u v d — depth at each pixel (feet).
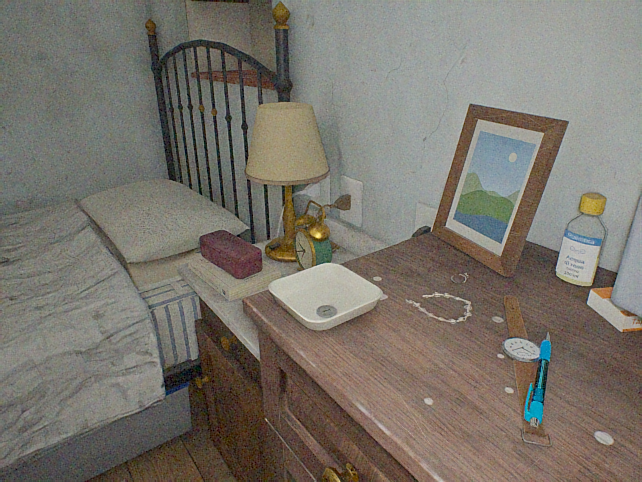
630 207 1.917
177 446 4.612
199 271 3.169
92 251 4.265
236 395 3.168
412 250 2.238
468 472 1.087
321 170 3.140
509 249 1.949
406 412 1.266
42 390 3.284
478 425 1.221
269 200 4.625
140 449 4.575
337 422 1.506
